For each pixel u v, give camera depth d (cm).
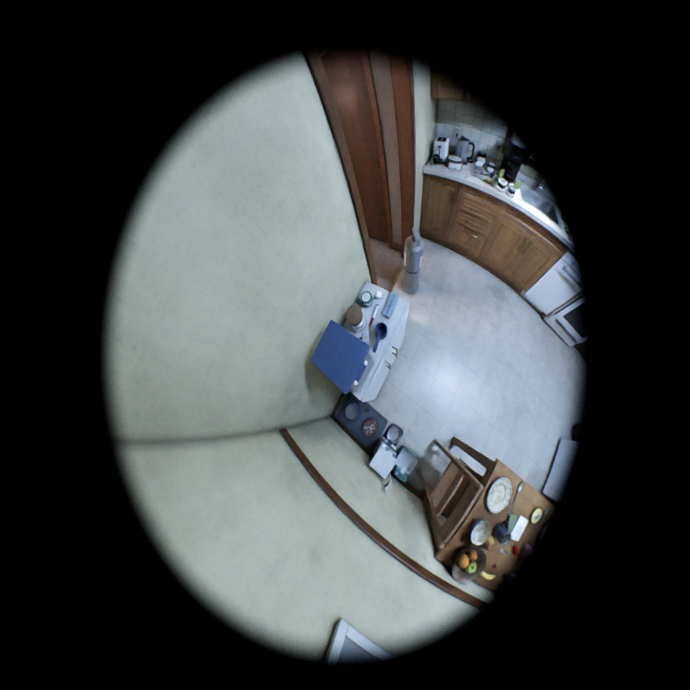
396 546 48.7
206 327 29.3
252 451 53.7
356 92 45.7
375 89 38.5
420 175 91.1
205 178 14.1
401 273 170.6
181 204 12.8
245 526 27.0
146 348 15.5
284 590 18.0
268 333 50.4
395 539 53.0
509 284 105.9
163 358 20.1
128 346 11.2
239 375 45.3
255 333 45.3
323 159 32.7
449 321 136.8
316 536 39.0
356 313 81.3
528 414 77.5
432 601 22.5
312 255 51.6
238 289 34.0
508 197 49.9
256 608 11.0
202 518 19.2
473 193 73.9
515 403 88.1
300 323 63.2
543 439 61.0
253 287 37.9
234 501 30.7
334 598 21.1
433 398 129.4
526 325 92.6
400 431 134.0
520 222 54.1
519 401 86.0
